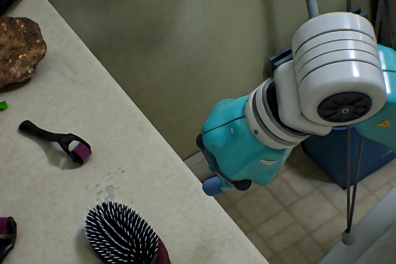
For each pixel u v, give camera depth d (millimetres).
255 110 638
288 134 630
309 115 596
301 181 2054
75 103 1064
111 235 858
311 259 1891
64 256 896
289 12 1912
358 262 1586
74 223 925
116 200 936
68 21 1584
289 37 1967
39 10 1224
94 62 1114
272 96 681
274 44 1953
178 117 1927
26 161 1009
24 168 1001
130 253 846
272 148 654
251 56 1935
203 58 1850
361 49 575
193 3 1731
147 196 930
